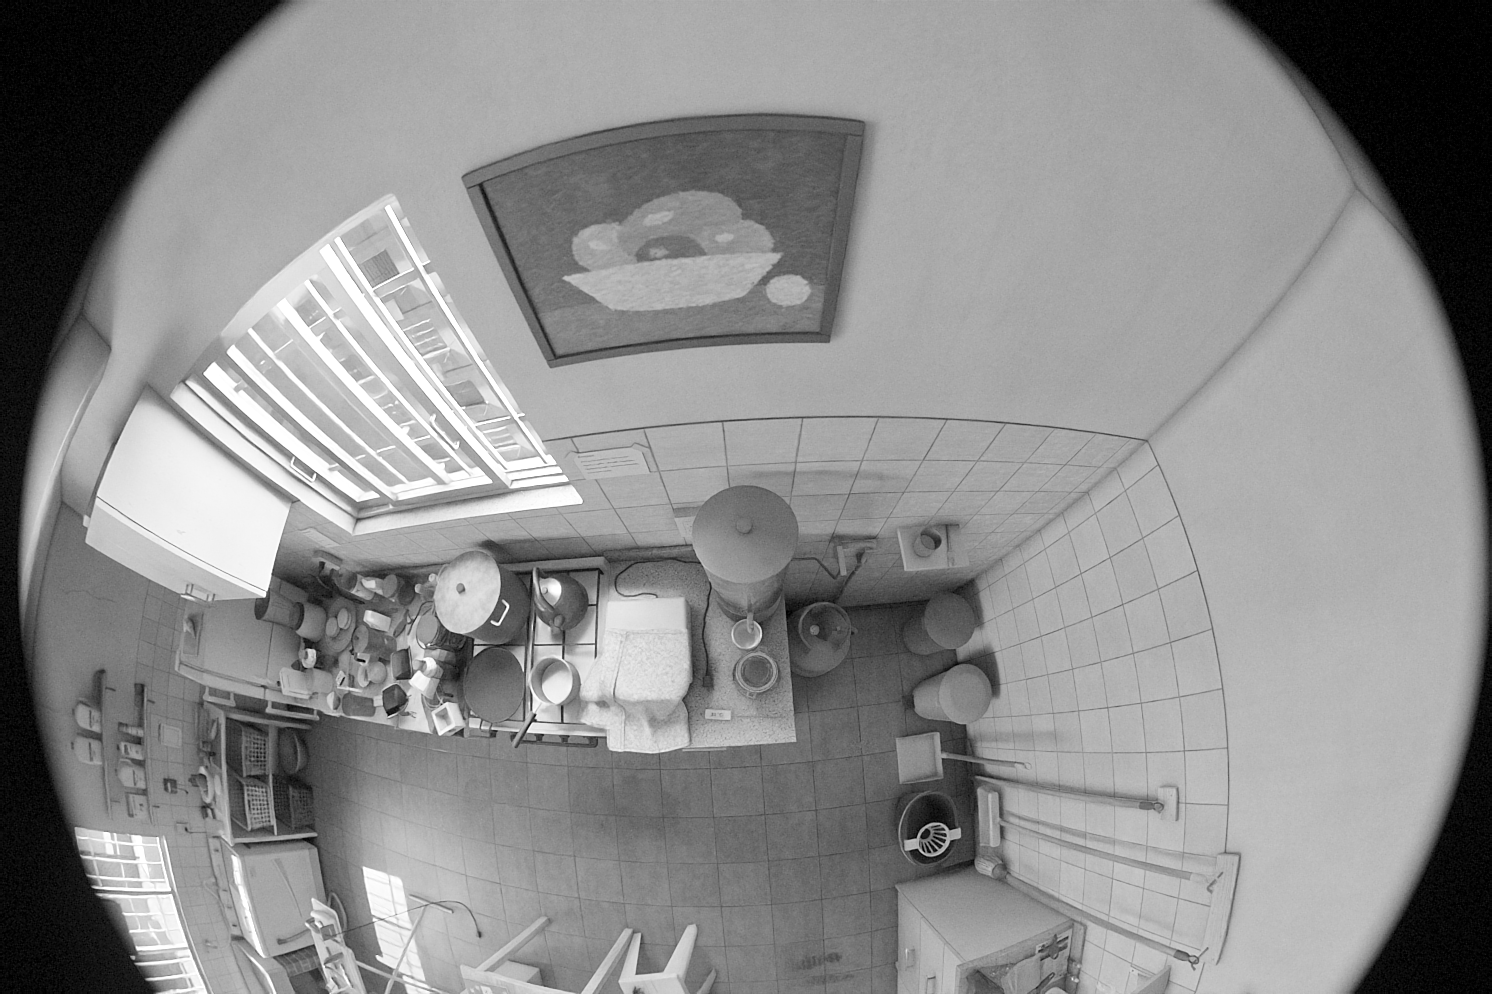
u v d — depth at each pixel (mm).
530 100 197
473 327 463
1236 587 524
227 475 459
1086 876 877
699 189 338
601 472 862
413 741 1853
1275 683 385
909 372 645
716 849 1737
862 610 2161
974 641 1876
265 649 958
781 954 1518
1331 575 254
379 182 206
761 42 178
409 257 399
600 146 264
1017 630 1509
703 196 347
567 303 460
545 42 138
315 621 1144
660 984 1126
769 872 1694
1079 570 1127
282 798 1461
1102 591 1018
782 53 190
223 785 829
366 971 1120
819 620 1722
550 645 1205
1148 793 723
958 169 301
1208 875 411
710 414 733
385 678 1153
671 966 1226
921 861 1520
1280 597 393
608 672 1075
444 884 1547
